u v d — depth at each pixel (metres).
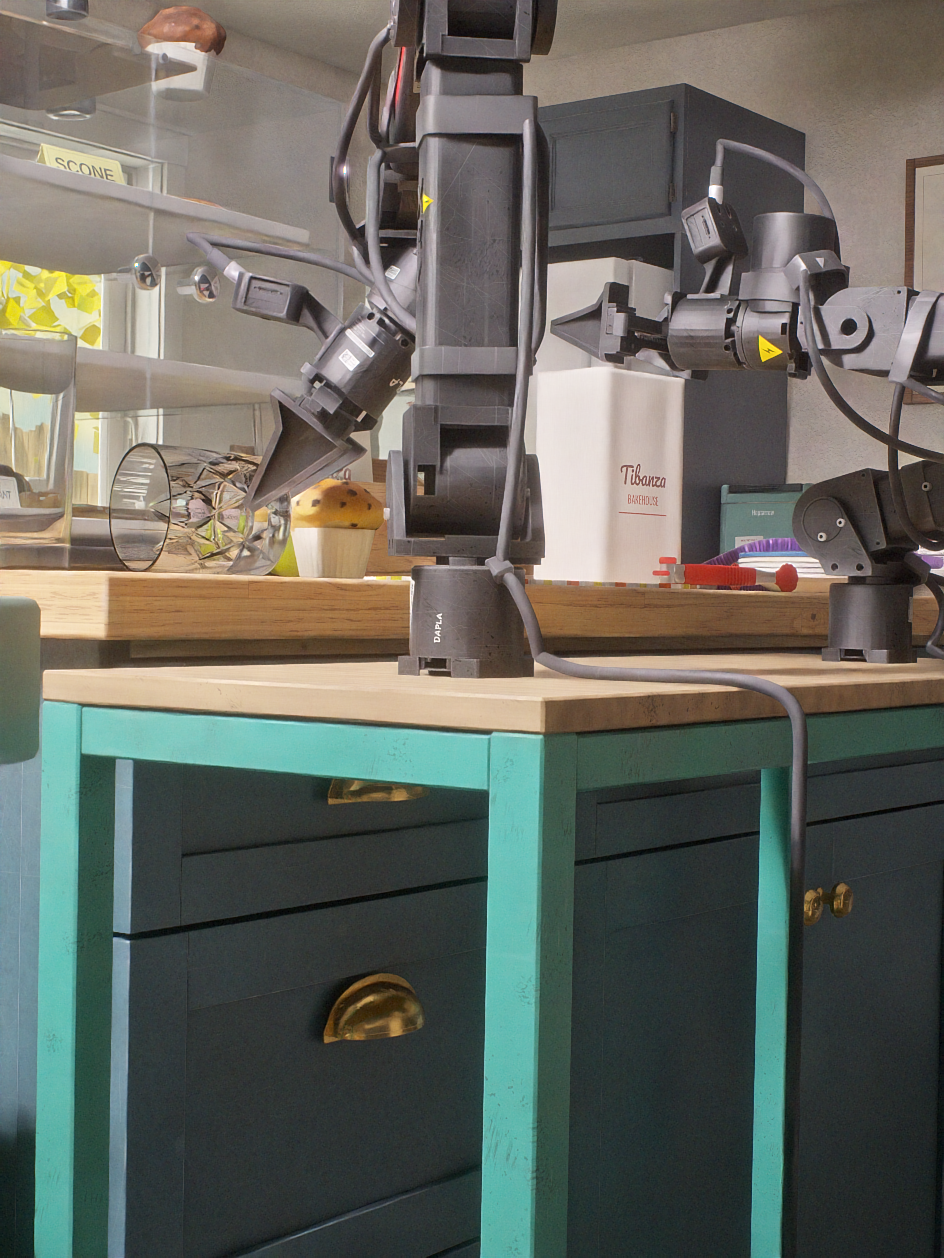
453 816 1.445
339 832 1.345
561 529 1.984
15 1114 1.243
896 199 4.935
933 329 1.405
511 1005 0.844
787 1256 0.959
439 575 1.027
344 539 1.427
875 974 2.011
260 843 1.283
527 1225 0.839
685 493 4.665
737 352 1.503
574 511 1.972
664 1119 1.691
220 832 1.253
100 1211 1.024
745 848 1.775
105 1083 1.024
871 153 4.976
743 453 4.878
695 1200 1.736
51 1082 1.015
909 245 4.886
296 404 1.267
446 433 1.056
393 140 1.246
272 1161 1.300
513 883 0.843
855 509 1.435
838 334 1.437
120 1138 1.187
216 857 1.240
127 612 1.148
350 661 1.337
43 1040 1.018
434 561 1.924
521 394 1.028
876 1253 2.030
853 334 1.430
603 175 4.738
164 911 1.205
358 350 1.305
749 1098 1.809
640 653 1.628
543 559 1.999
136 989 1.188
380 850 1.368
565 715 0.848
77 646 1.195
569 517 1.977
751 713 0.984
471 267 1.046
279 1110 1.304
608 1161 1.623
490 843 0.850
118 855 1.188
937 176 4.848
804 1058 1.876
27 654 0.880
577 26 5.246
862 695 1.089
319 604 1.280
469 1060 1.468
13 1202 1.245
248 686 0.933
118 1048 1.188
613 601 1.556
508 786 0.844
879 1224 2.034
